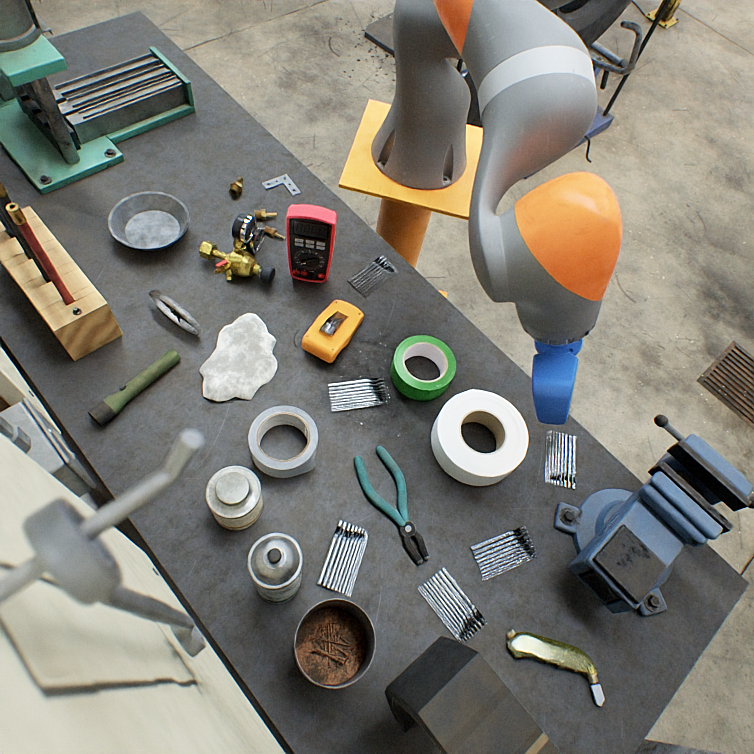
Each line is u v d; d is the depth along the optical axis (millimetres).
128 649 260
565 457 1003
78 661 185
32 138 1185
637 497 880
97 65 1346
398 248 1621
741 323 2365
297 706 775
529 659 841
